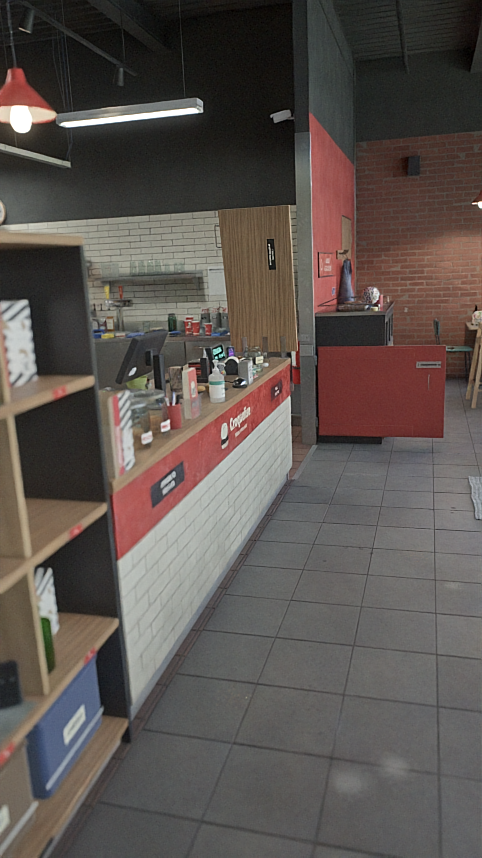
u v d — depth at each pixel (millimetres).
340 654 2675
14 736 1582
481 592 3118
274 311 4521
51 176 7199
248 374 3613
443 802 1923
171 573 2555
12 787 1692
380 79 8057
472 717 2272
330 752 2140
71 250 1837
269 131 6498
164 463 2456
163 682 2546
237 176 6684
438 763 2077
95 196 7125
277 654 2694
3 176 7345
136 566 2242
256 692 2459
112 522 2077
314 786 2003
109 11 5464
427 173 8176
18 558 1636
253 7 6198
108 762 2140
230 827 1874
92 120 5461
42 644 1708
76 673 1856
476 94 7830
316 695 2426
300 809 1921
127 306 7077
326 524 4019
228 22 6351
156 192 6940
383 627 2857
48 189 7245
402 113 8085
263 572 3424
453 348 8087
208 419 2924
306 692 2446
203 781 2043
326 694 2430
